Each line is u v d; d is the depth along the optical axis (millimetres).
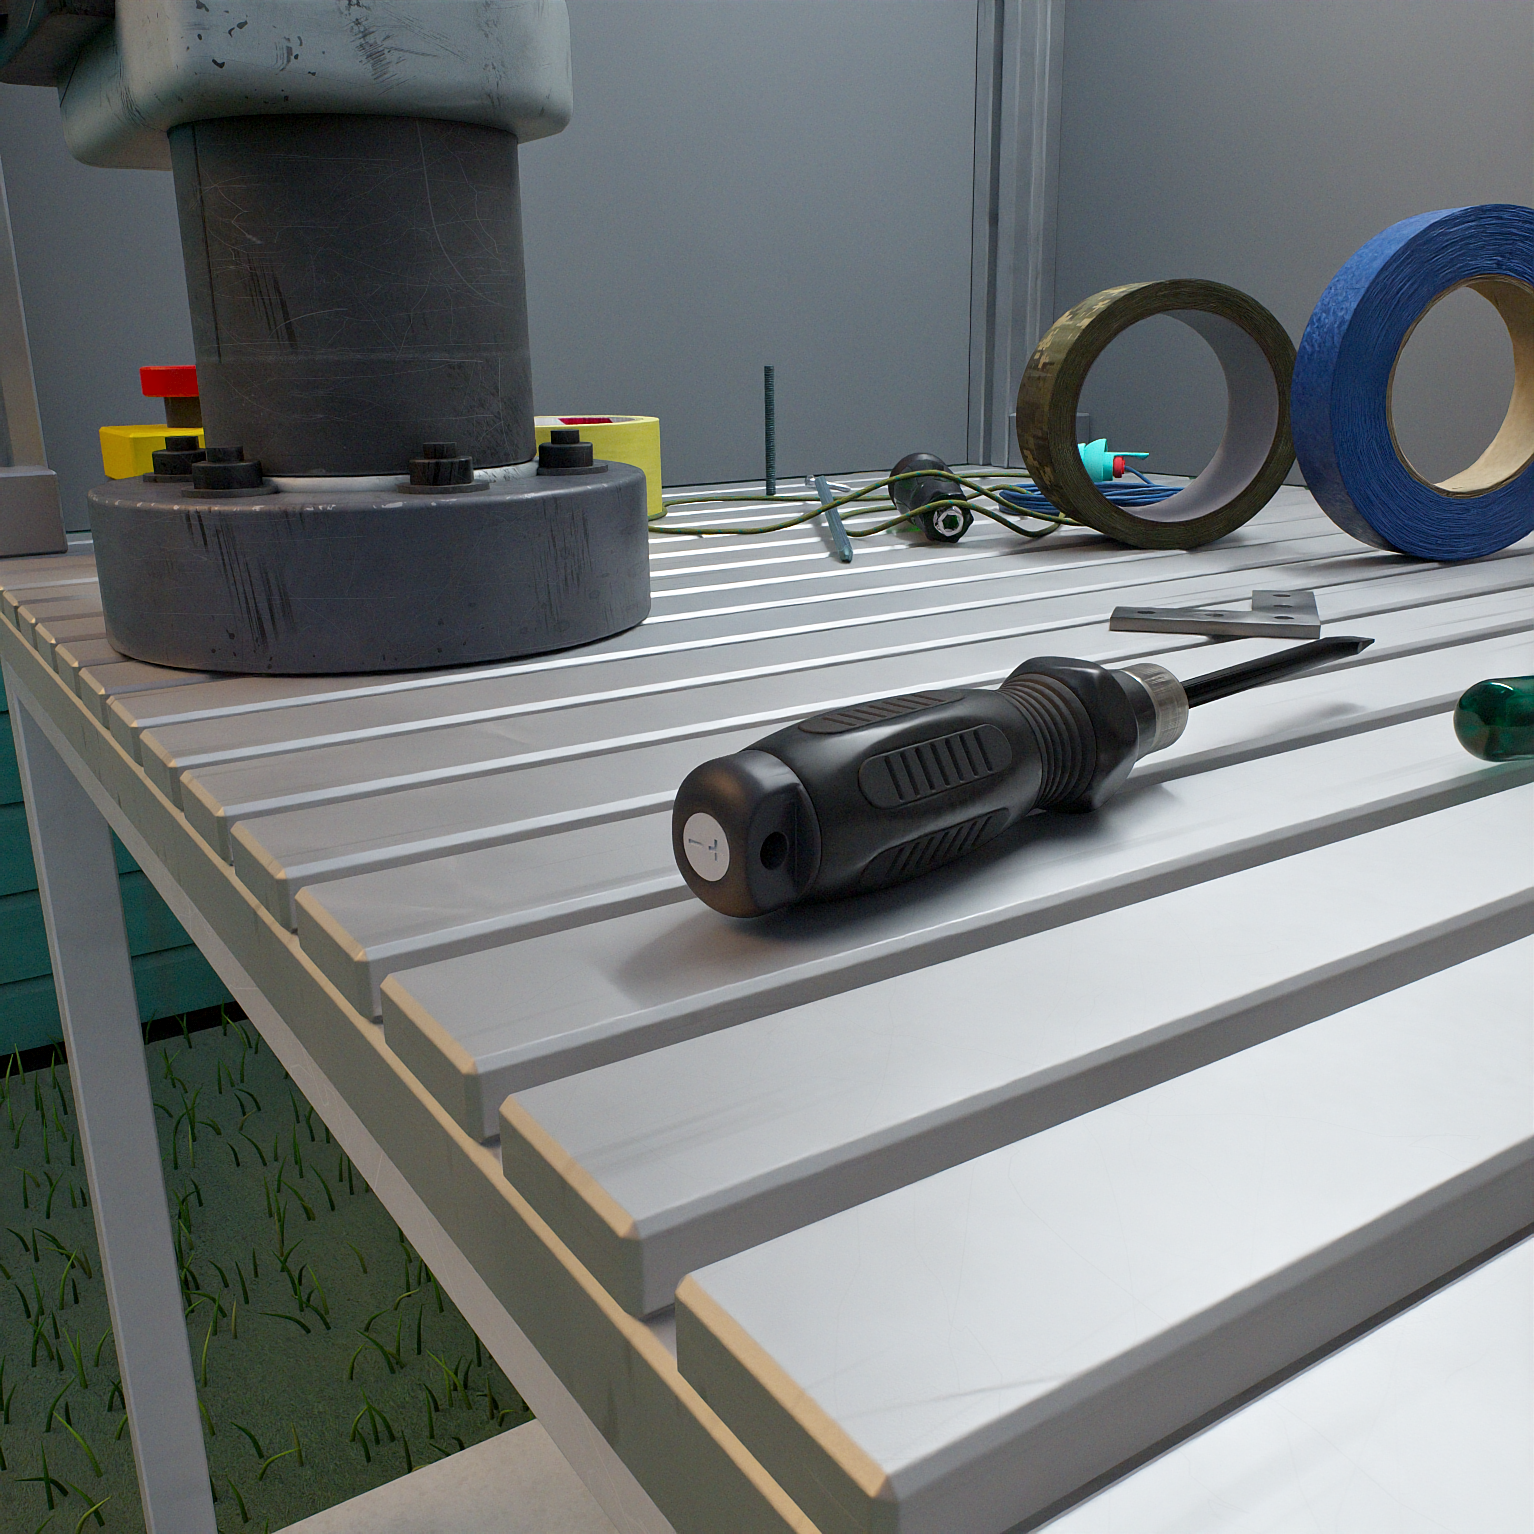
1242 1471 116
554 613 419
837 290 928
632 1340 152
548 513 411
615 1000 200
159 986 2023
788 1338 132
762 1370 129
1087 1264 142
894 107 920
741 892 215
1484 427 744
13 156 669
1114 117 909
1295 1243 145
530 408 457
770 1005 207
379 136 394
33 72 479
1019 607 483
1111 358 944
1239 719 340
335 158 392
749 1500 135
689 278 870
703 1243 154
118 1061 748
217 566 391
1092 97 921
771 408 825
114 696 380
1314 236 807
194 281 419
